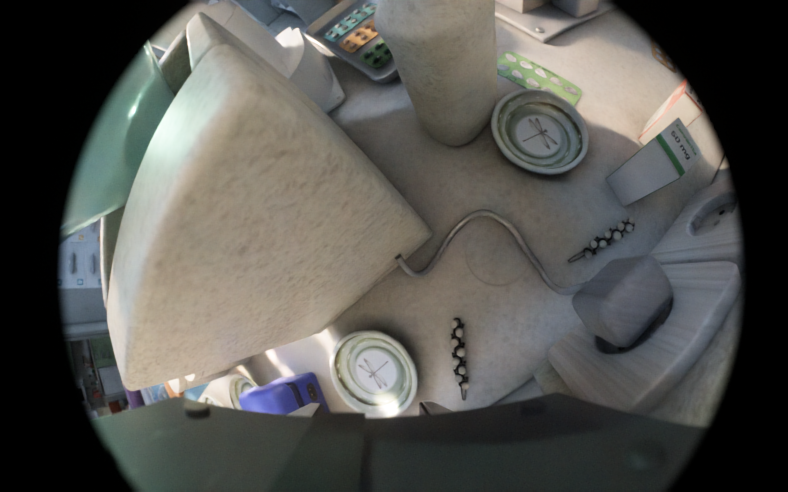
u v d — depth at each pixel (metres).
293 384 0.249
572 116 0.179
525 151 0.203
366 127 0.262
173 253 0.053
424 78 0.139
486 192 0.224
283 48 0.199
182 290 0.066
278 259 0.097
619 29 0.149
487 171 0.223
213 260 0.069
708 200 0.069
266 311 0.129
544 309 0.209
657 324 0.071
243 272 0.086
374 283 0.241
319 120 0.088
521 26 0.194
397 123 0.251
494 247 0.223
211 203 0.052
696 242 0.066
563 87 0.192
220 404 0.337
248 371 0.324
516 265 0.217
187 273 0.063
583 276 0.197
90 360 2.074
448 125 0.191
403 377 0.239
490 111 0.201
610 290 0.074
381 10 0.094
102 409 1.936
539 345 0.210
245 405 0.224
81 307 0.925
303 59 0.208
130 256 0.054
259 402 0.216
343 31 0.272
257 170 0.055
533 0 0.168
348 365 0.257
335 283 0.167
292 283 0.124
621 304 0.068
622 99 0.170
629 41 0.148
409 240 0.195
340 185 0.085
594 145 0.188
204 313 0.086
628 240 0.181
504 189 0.219
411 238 0.194
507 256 0.219
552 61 0.194
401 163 0.250
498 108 0.197
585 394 0.071
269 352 0.307
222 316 0.099
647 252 0.174
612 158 0.182
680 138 0.089
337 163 0.074
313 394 0.267
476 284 0.228
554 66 0.194
